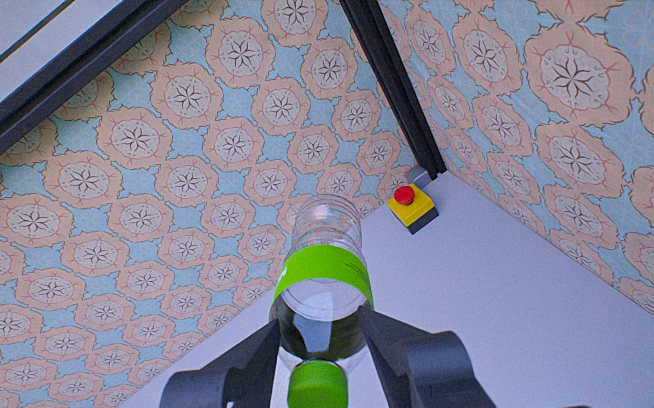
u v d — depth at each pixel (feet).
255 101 1.770
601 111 0.917
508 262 1.778
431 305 1.847
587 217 1.302
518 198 1.708
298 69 1.763
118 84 1.509
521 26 0.960
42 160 1.557
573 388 1.345
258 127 1.850
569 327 1.473
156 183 1.808
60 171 1.609
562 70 0.938
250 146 1.891
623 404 1.248
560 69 0.942
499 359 1.532
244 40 1.600
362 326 0.565
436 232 2.118
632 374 1.285
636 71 0.762
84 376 2.338
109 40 1.336
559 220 1.501
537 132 1.219
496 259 1.820
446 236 2.064
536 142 1.264
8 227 1.656
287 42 1.674
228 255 2.239
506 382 1.467
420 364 0.337
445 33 1.302
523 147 1.361
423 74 1.702
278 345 0.557
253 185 2.029
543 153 1.272
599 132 0.972
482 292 1.751
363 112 2.040
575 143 1.087
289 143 1.969
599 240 1.335
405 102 1.993
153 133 1.670
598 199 1.174
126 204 1.809
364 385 1.766
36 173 1.576
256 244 2.276
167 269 2.122
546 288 1.612
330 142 2.067
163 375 2.573
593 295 1.500
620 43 0.751
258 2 1.539
